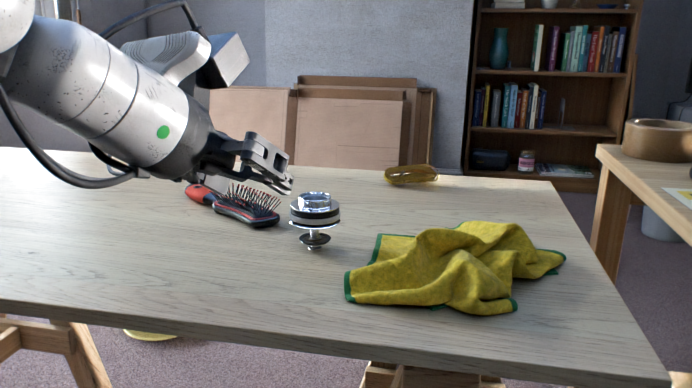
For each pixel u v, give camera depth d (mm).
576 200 3020
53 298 567
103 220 787
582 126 3235
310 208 665
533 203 885
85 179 397
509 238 659
